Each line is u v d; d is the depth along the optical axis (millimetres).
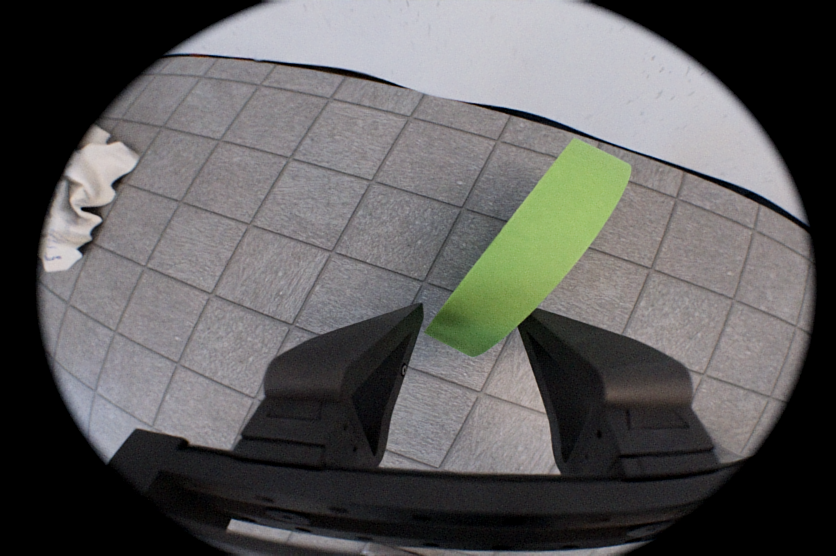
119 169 239
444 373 212
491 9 143
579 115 210
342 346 87
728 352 202
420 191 227
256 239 230
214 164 240
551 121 351
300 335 220
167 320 228
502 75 197
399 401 212
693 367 203
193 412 219
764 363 199
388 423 106
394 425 210
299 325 221
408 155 231
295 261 227
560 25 143
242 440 64
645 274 212
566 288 214
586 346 82
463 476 58
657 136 197
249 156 238
